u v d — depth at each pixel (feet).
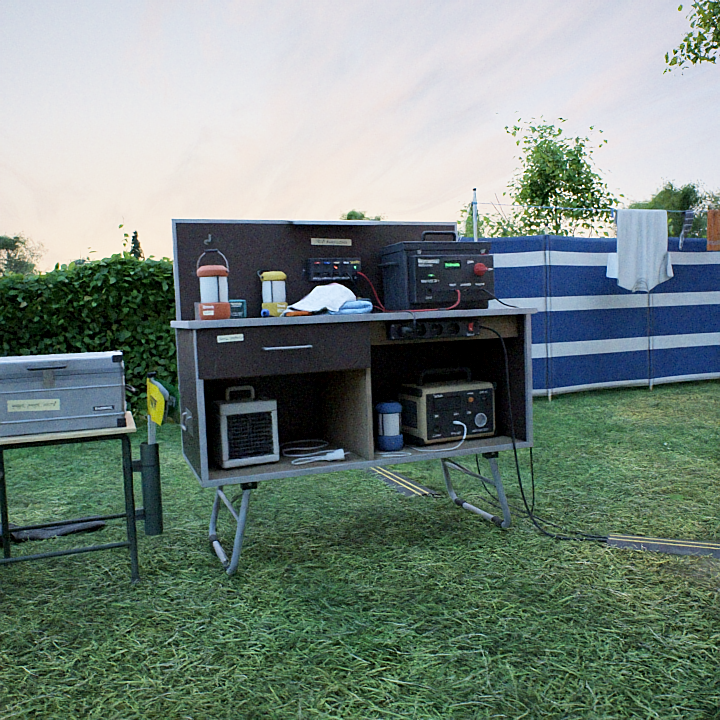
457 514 8.039
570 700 4.227
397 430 7.130
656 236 16.270
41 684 4.652
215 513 7.524
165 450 12.482
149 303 14.567
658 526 7.400
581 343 17.004
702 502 8.205
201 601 5.907
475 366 8.261
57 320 13.872
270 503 8.881
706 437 11.999
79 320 14.313
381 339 6.826
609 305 17.289
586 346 17.068
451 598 5.752
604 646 4.849
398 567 6.489
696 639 4.922
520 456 10.975
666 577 6.037
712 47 21.808
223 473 6.412
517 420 7.489
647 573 5.926
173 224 7.326
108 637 5.274
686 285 18.303
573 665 4.633
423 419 7.268
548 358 16.668
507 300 16.304
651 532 7.218
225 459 6.499
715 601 5.450
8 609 5.869
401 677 4.565
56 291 13.852
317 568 6.531
